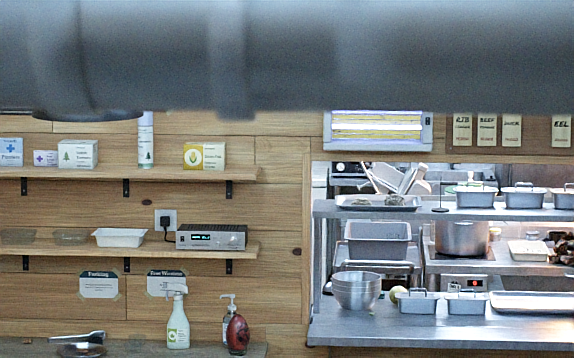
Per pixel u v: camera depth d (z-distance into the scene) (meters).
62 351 5.740
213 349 5.804
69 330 5.955
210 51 0.921
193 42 0.925
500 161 5.741
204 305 5.916
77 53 0.930
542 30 0.908
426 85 0.937
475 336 5.724
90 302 5.944
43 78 0.943
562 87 0.932
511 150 5.729
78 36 0.925
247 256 5.644
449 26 0.911
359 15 0.913
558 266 7.391
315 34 0.918
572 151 5.715
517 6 0.905
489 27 0.910
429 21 0.911
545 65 0.920
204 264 5.890
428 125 5.664
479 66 0.923
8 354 5.725
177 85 0.949
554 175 9.707
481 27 0.910
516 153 5.730
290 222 5.843
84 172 5.634
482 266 7.402
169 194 5.856
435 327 5.851
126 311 5.953
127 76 0.944
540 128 5.709
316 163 10.454
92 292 5.935
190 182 5.850
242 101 0.948
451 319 5.971
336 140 5.758
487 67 0.923
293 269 5.870
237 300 5.905
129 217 5.881
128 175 5.625
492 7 0.906
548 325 5.887
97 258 5.914
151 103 0.971
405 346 5.705
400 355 5.897
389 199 6.040
